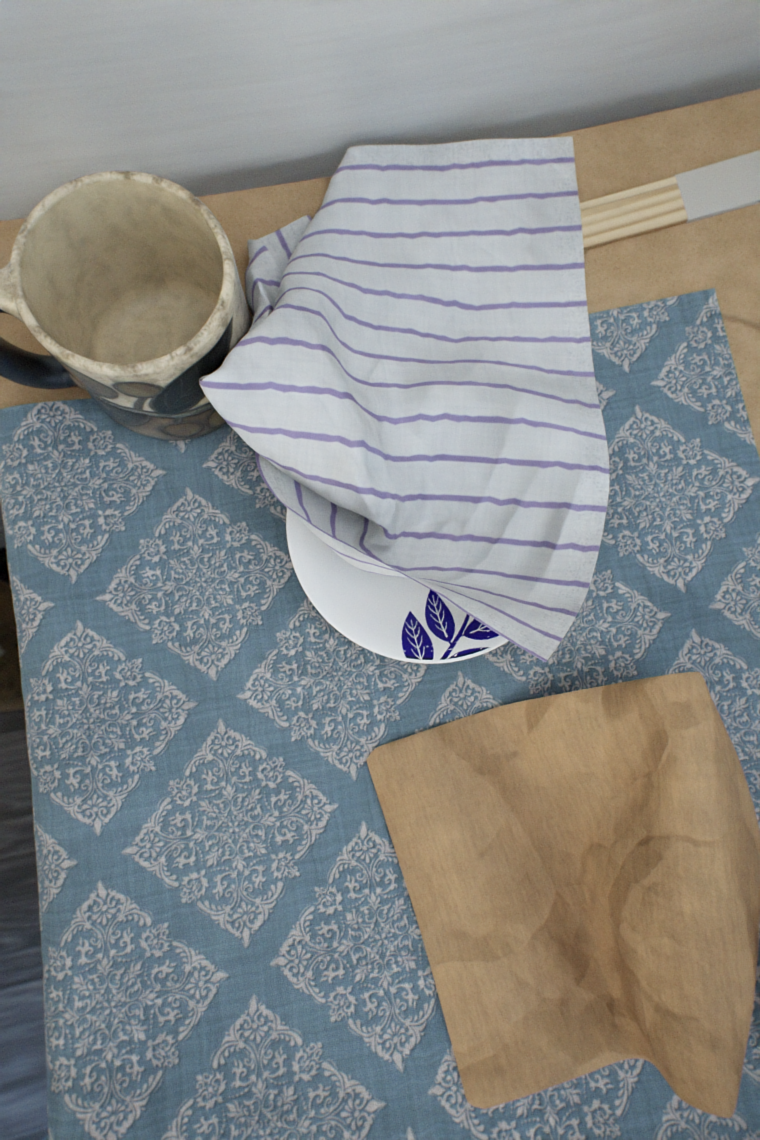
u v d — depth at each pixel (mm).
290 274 462
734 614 477
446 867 440
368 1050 437
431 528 473
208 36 440
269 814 455
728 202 517
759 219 519
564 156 524
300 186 521
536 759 450
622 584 479
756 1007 442
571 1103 434
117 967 437
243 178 544
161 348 493
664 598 478
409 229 511
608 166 525
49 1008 440
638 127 529
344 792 457
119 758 456
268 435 423
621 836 418
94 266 457
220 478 488
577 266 509
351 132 522
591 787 436
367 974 442
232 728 463
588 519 451
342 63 470
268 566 479
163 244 458
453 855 440
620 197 517
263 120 500
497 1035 430
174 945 442
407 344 484
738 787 406
